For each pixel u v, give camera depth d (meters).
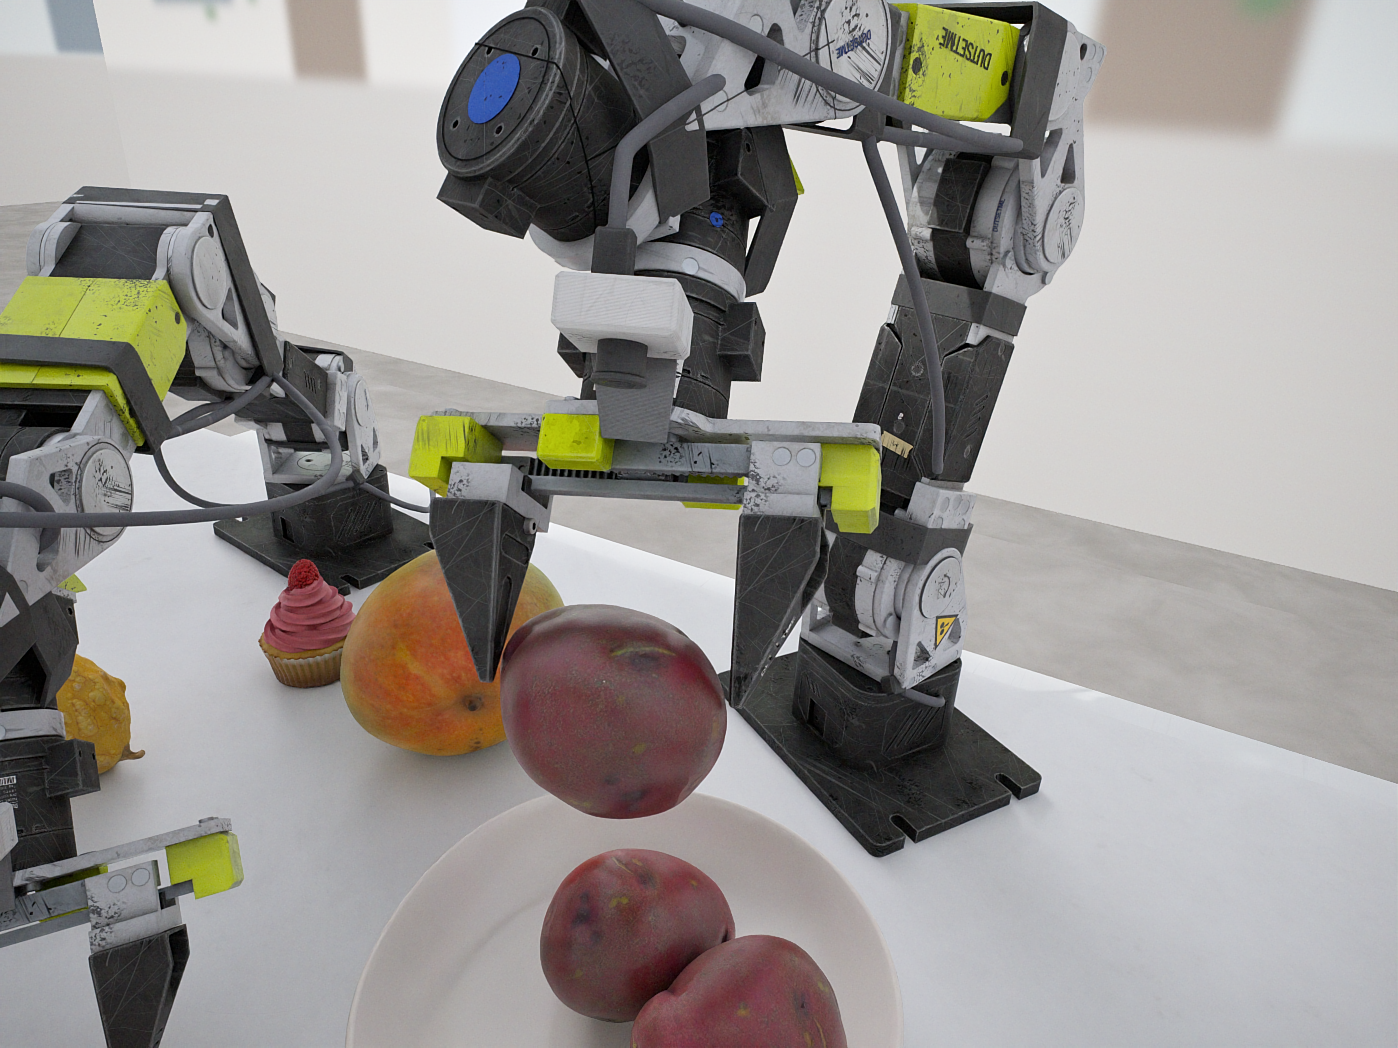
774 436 0.319
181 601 0.728
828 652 0.576
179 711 0.608
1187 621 2.256
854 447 0.317
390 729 0.528
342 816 0.530
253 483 0.933
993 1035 0.424
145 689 0.627
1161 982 0.453
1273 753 0.619
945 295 0.494
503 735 0.555
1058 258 0.486
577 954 0.376
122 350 0.429
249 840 0.511
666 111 0.285
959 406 0.489
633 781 0.280
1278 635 2.215
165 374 0.465
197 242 0.481
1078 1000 0.442
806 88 0.326
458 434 0.334
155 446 0.451
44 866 0.356
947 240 0.487
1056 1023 0.431
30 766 0.365
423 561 0.568
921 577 0.509
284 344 0.630
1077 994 0.445
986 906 0.490
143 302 0.451
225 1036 0.409
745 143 0.337
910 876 0.507
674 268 0.327
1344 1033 0.432
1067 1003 0.440
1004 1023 0.430
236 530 0.819
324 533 0.773
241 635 0.689
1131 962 0.462
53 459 0.367
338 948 0.451
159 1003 0.351
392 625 0.524
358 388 0.753
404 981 0.410
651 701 0.278
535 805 0.486
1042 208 0.461
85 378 0.418
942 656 0.560
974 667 0.696
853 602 0.525
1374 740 1.865
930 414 0.500
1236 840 0.541
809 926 0.452
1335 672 2.081
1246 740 0.630
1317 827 0.553
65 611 0.395
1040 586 2.384
